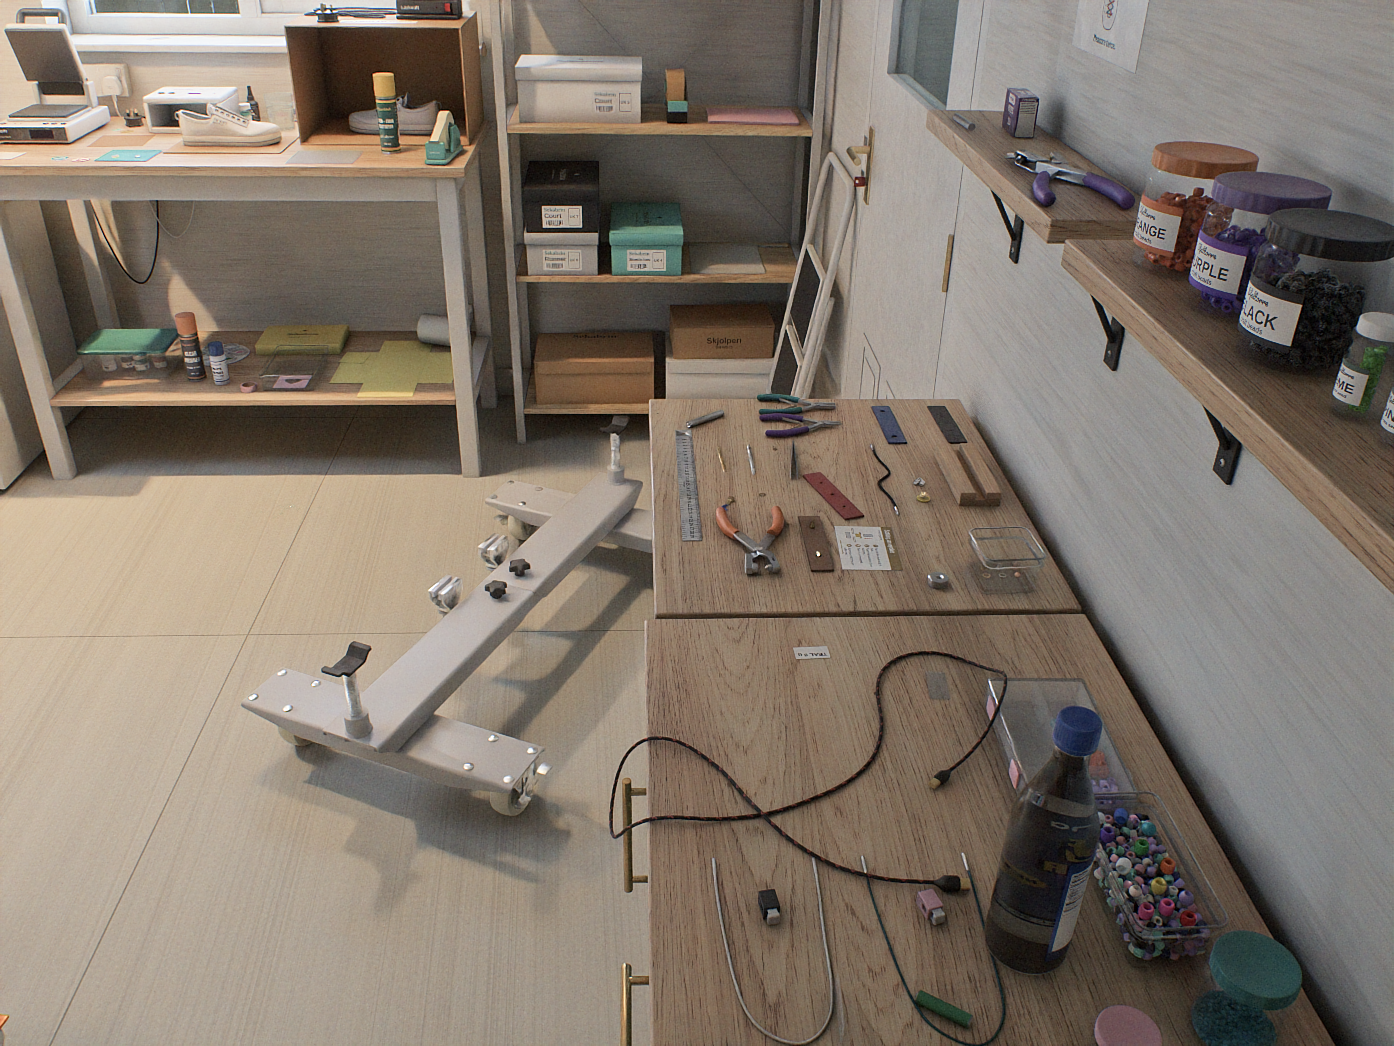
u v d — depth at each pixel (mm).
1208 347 830
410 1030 1824
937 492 1606
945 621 1337
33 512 3186
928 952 933
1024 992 902
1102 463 1355
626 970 1051
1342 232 749
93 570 2942
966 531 1515
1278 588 981
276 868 2105
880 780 1105
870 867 1010
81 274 3655
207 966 1918
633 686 2587
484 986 1899
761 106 3460
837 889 988
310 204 3586
